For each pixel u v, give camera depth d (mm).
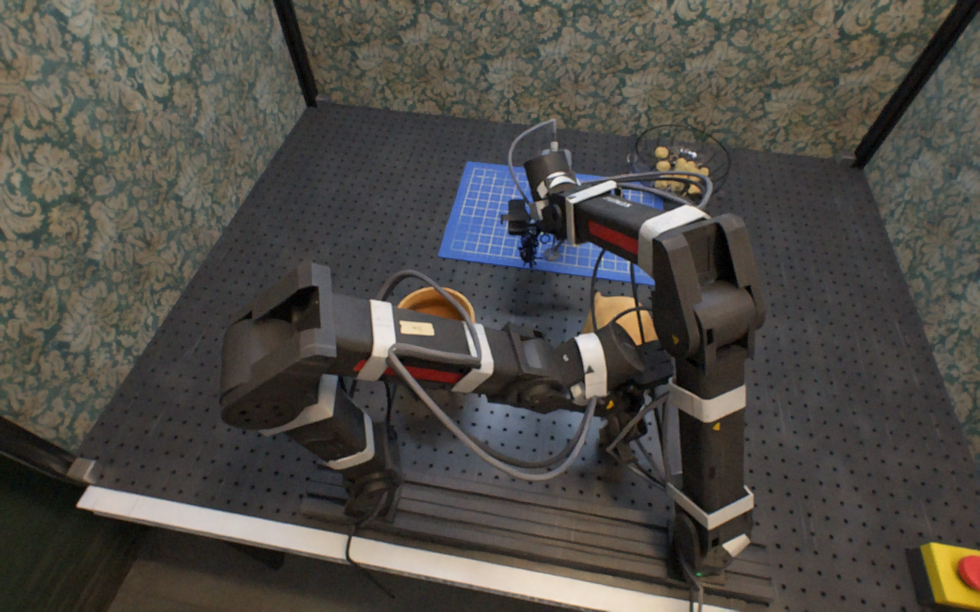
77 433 795
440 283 997
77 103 718
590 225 613
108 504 754
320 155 1222
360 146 1243
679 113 1204
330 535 732
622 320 791
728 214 484
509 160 773
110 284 816
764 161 1221
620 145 1252
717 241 493
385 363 401
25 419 709
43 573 1167
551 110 1255
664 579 665
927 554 681
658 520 706
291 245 1052
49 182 695
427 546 721
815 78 1089
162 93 864
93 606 1325
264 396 379
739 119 1190
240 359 393
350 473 579
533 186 733
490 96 1253
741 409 521
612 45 1106
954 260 894
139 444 805
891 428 829
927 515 751
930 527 741
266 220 1094
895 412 846
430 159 1216
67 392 768
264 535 731
